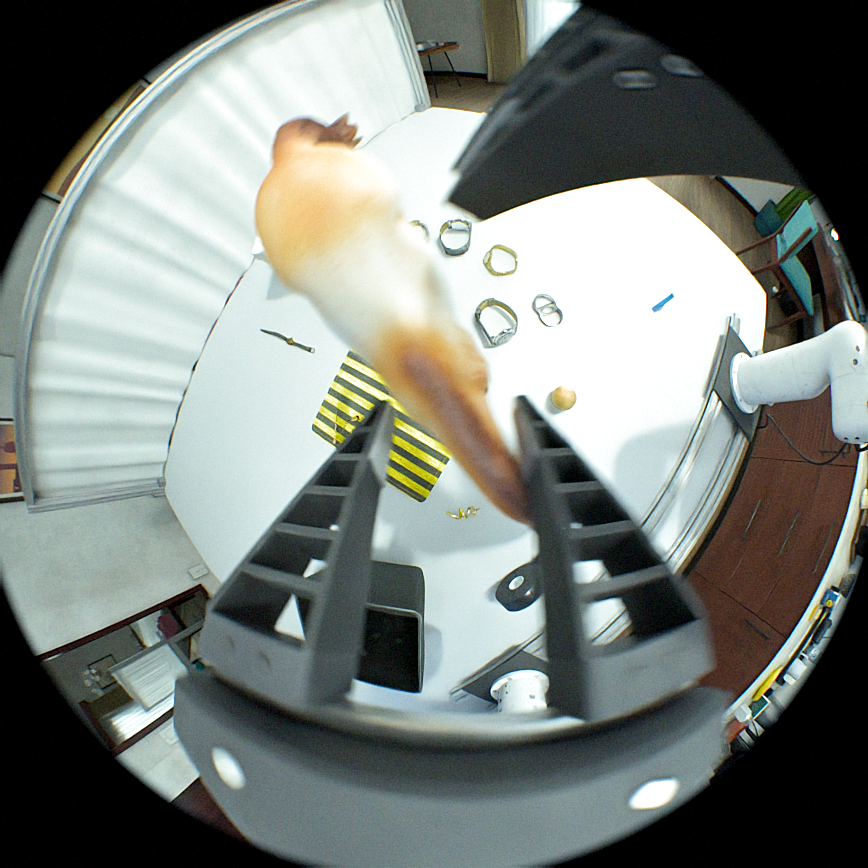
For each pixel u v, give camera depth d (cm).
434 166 42.7
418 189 43.4
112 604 41.4
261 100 17.3
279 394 48.7
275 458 48.8
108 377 31.0
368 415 8.8
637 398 35.4
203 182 25.2
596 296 36.7
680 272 31.9
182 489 58.0
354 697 46.1
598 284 36.5
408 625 40.5
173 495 59.7
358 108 34.2
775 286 58.0
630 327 35.5
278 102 20.2
